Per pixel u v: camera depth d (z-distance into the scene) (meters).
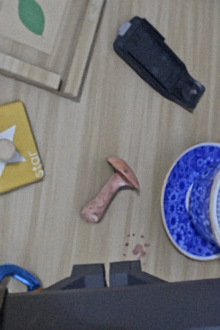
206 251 0.465
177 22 0.472
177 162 0.447
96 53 0.429
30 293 0.183
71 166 0.417
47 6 0.400
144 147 0.452
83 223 0.422
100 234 0.430
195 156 0.462
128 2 0.445
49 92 0.408
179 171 0.454
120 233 0.439
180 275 0.471
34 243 0.401
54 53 0.404
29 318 0.163
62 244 0.412
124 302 0.169
